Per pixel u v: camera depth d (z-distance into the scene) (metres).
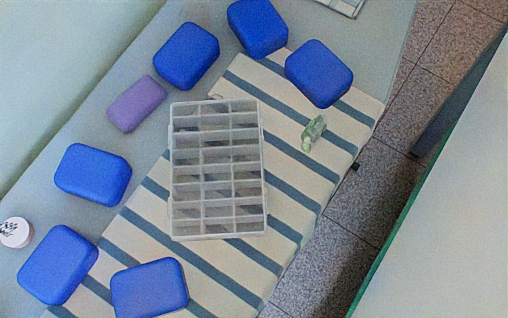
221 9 0.801
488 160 0.381
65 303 0.662
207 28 0.791
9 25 0.608
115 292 0.632
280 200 0.700
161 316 0.645
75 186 0.676
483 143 0.436
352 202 1.596
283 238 0.683
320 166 0.714
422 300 0.334
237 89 0.755
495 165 0.351
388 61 0.766
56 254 0.647
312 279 1.524
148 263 0.644
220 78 0.761
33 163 0.729
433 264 0.362
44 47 0.681
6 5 0.587
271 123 0.737
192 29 0.750
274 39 0.743
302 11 0.797
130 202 0.703
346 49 0.774
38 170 0.722
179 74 0.727
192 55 0.735
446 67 1.739
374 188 1.609
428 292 0.331
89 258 0.652
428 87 1.716
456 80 1.722
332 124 0.734
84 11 0.713
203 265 0.674
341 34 0.782
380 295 0.501
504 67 0.566
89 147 0.695
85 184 0.676
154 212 0.698
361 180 1.618
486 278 0.243
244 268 0.672
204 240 0.685
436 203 0.491
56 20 0.674
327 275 1.527
